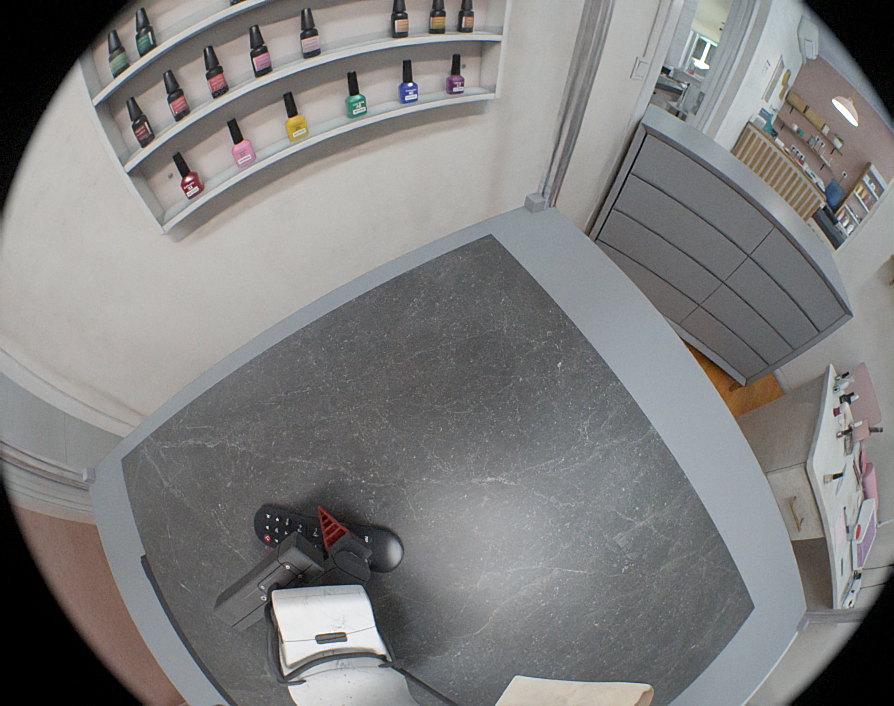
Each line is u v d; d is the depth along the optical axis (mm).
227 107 235
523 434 358
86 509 377
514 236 498
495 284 449
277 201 431
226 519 273
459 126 523
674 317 1249
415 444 346
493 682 209
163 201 263
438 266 458
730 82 721
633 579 274
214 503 279
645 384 395
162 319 404
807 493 413
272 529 264
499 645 238
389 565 265
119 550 182
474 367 391
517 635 245
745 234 727
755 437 808
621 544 297
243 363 372
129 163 153
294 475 315
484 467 339
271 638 94
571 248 497
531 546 299
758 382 1338
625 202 986
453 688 202
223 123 251
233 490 293
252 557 258
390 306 423
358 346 394
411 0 235
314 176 441
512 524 310
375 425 352
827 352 904
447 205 710
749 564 257
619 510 318
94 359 288
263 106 274
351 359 386
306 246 556
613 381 393
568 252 492
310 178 439
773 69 664
